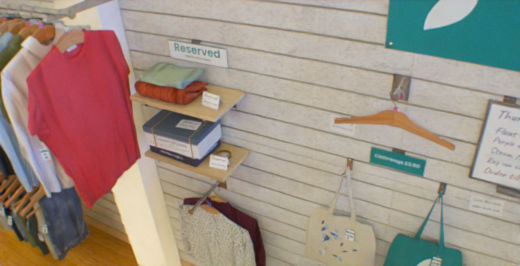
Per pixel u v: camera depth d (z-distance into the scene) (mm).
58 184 1806
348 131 1648
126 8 1866
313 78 1599
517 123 1297
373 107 1540
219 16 1652
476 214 1562
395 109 1436
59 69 1513
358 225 1815
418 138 1517
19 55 1517
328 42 1489
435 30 1282
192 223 2287
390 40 1371
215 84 1852
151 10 1802
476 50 1252
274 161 1929
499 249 1591
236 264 2257
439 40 1292
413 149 1551
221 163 1847
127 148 1946
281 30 1555
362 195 1786
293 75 1634
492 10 1169
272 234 2220
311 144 1773
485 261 1654
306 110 1693
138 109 2168
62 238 2490
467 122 1393
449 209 1610
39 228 2423
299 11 1479
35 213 2374
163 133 1853
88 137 1711
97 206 3050
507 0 1134
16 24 1642
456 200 1573
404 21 1315
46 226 2376
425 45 1323
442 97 1391
